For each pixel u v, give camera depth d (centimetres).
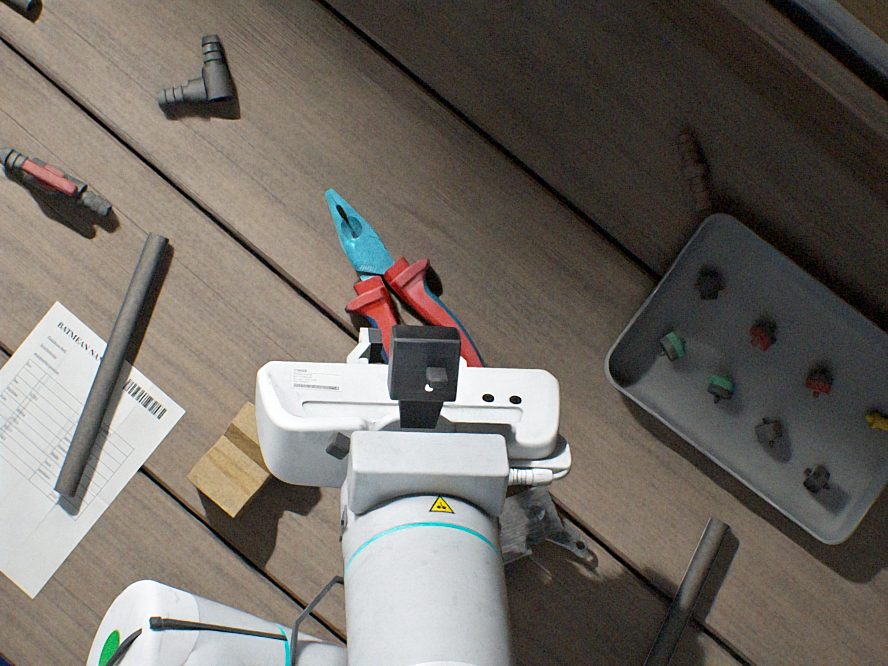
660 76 160.9
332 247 160.0
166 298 159.8
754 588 158.0
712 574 158.1
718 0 147.3
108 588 158.2
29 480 158.8
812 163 160.3
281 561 158.3
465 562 127.7
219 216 160.3
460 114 162.4
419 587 125.6
